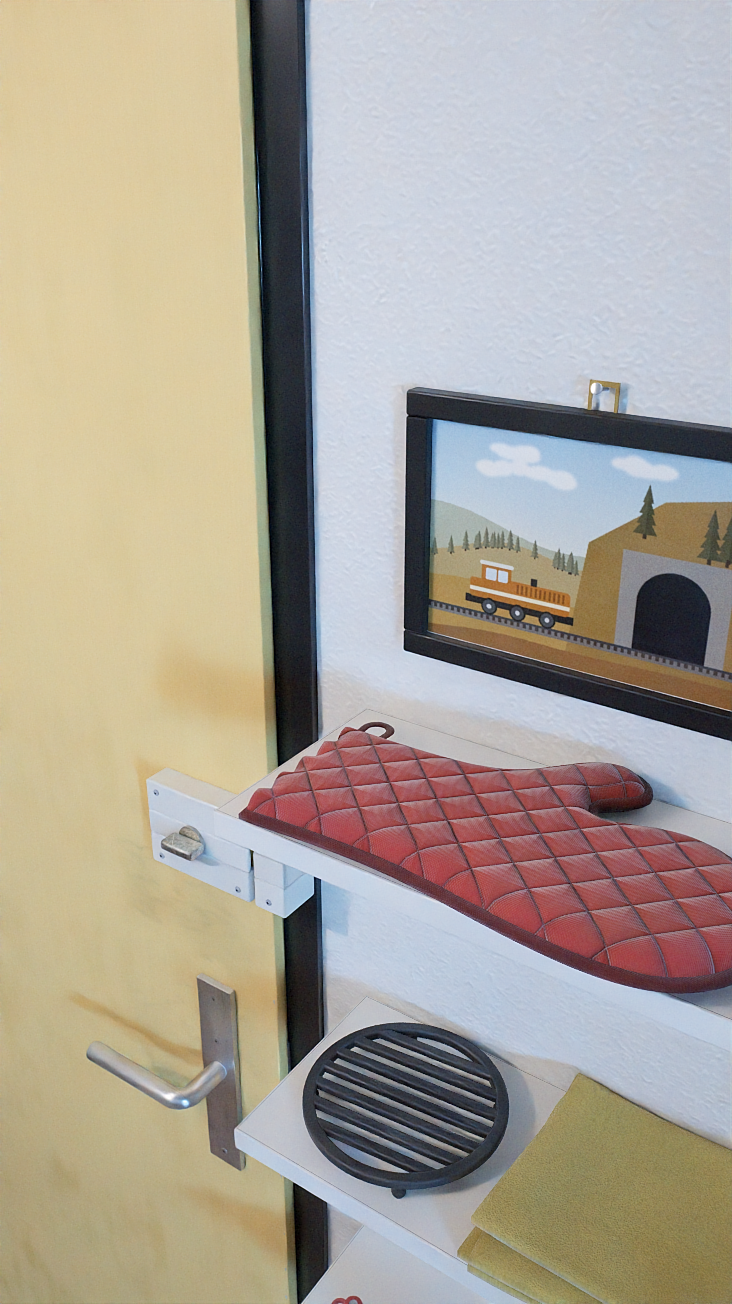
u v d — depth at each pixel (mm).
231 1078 1031
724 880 579
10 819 1111
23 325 852
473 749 760
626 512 641
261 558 798
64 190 781
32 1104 1301
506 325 652
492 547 701
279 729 868
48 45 744
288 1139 793
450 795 655
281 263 717
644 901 563
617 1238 698
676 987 522
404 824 627
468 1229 727
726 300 577
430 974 877
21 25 752
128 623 902
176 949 1023
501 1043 858
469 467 690
